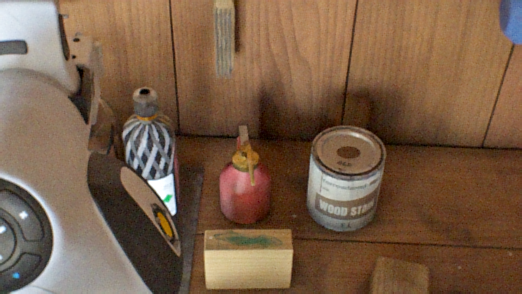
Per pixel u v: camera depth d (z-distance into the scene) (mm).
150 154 973
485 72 1215
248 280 1091
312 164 1140
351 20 1158
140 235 467
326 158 1132
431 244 1172
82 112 516
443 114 1280
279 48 1200
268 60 1218
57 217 409
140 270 466
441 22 1153
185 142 1322
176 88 1272
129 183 484
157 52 1216
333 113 1290
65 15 1118
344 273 1128
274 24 1169
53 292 437
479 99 1254
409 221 1201
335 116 1294
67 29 1193
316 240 1172
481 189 1253
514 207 1226
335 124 1307
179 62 1229
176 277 492
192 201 1221
